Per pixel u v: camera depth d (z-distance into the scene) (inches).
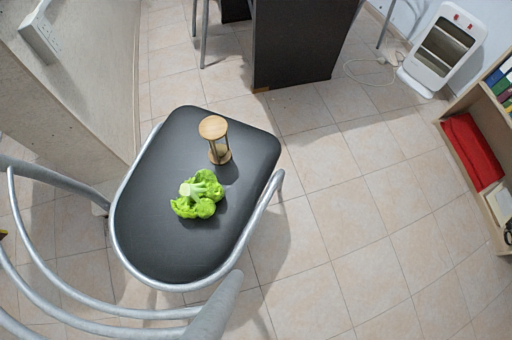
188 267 17.05
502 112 27.44
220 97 46.70
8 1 10.56
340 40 38.47
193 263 17.17
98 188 34.45
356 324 29.39
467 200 37.42
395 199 37.82
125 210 18.80
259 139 21.82
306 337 28.90
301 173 39.87
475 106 40.75
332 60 43.40
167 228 18.22
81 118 21.63
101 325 5.57
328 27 34.96
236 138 21.78
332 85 48.66
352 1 30.43
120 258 17.69
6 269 5.99
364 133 43.50
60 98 18.00
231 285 9.59
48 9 16.05
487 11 29.65
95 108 25.44
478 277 30.78
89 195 16.95
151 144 21.70
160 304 30.74
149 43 55.33
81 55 23.07
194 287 17.00
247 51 52.99
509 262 31.23
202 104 45.96
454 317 28.23
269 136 22.15
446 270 31.97
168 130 22.17
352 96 47.49
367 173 39.98
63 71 18.87
